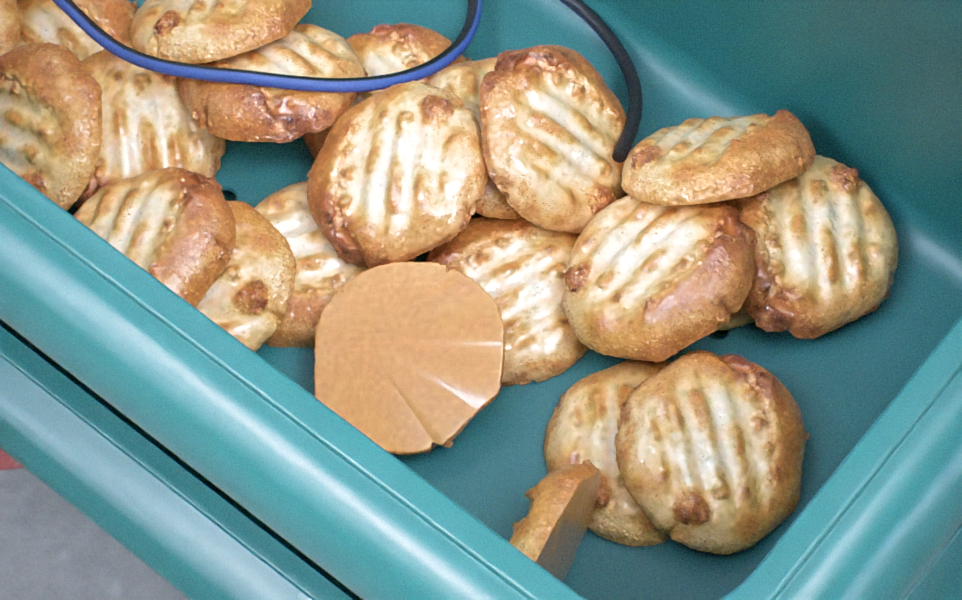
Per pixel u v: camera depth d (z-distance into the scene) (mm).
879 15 613
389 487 477
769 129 645
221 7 673
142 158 676
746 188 634
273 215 672
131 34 686
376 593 481
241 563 636
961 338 481
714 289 628
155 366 494
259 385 487
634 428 624
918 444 475
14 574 654
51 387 656
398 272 650
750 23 656
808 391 650
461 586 470
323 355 648
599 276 642
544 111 652
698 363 632
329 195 655
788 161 641
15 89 671
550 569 609
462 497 645
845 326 657
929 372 479
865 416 647
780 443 627
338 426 482
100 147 662
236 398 488
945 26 597
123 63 683
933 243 662
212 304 652
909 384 478
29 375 658
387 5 706
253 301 649
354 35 696
